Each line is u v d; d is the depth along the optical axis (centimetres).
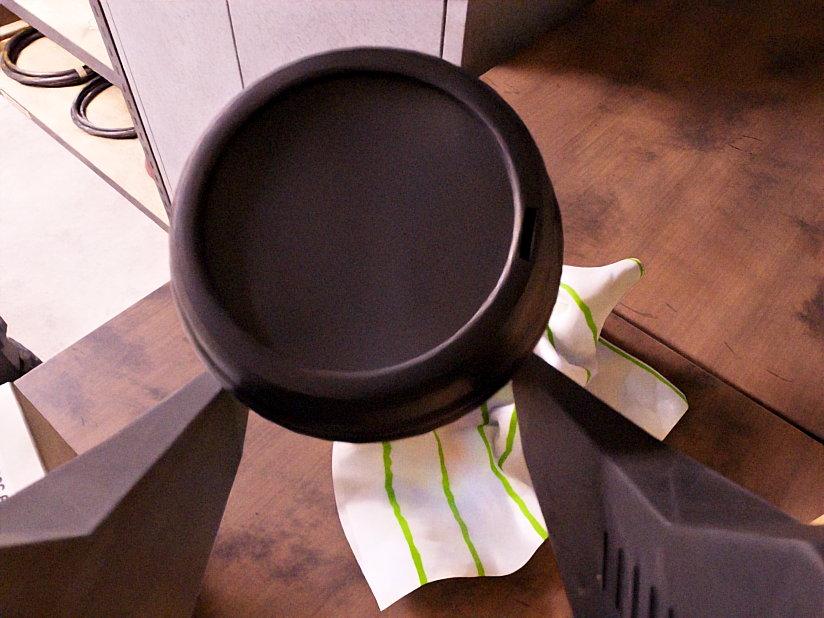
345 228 9.4
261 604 29.9
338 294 9.1
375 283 9.1
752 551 5.8
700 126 55.1
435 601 30.3
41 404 35.9
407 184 9.4
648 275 44.0
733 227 47.3
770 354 40.2
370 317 9.0
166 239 165.7
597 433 9.2
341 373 8.7
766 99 58.1
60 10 133.1
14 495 7.6
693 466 8.4
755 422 37.1
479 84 9.4
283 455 34.6
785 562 5.4
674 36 64.5
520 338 9.3
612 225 46.9
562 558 10.4
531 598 30.6
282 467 34.2
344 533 32.2
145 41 103.2
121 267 159.2
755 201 49.3
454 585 30.8
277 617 29.6
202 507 10.1
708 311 42.2
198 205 9.4
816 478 35.1
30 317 148.5
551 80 58.5
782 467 35.4
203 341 9.1
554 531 10.7
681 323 41.5
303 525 32.3
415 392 8.5
